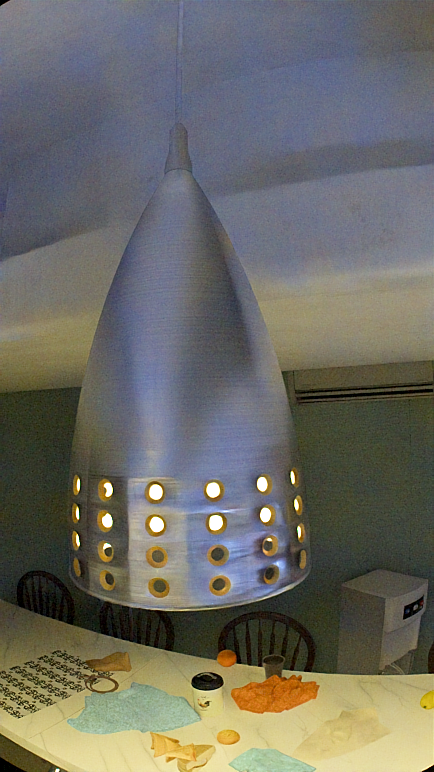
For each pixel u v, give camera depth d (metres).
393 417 2.600
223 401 0.276
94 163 0.844
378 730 1.076
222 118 0.733
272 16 0.549
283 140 0.685
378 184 0.474
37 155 0.921
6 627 1.914
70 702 1.316
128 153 0.810
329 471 2.736
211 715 1.286
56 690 1.386
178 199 0.329
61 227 0.865
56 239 0.868
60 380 2.014
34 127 0.817
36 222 0.898
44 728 1.099
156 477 0.261
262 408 0.290
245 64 0.685
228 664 1.645
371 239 0.476
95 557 0.269
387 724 1.101
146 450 0.265
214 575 0.253
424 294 0.708
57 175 0.885
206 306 0.293
